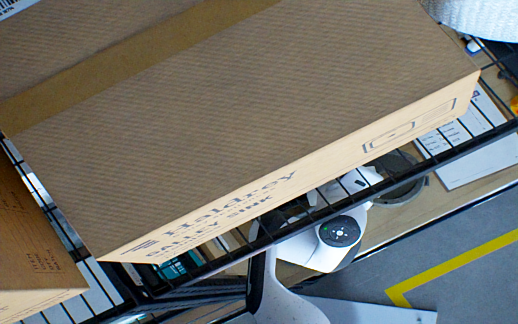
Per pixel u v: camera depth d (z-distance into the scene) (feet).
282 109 2.952
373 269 9.454
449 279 9.307
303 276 6.564
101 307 4.948
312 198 5.339
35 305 3.503
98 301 4.959
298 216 6.567
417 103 2.906
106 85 3.069
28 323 4.995
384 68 2.929
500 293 9.196
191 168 2.959
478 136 3.651
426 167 3.657
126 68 3.071
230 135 2.961
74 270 3.690
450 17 3.588
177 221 2.947
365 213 4.856
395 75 2.918
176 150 2.980
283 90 2.966
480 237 9.349
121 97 3.054
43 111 3.086
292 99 2.955
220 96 2.996
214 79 3.013
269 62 2.995
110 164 3.008
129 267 5.091
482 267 9.280
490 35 3.622
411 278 9.369
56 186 3.023
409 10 2.959
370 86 2.923
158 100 3.029
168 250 3.441
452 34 6.780
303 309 4.418
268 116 2.955
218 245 5.691
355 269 9.484
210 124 2.981
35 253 3.407
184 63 3.043
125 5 3.127
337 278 9.493
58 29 3.148
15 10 3.191
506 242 9.295
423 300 9.303
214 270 3.701
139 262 3.407
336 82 2.944
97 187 2.998
